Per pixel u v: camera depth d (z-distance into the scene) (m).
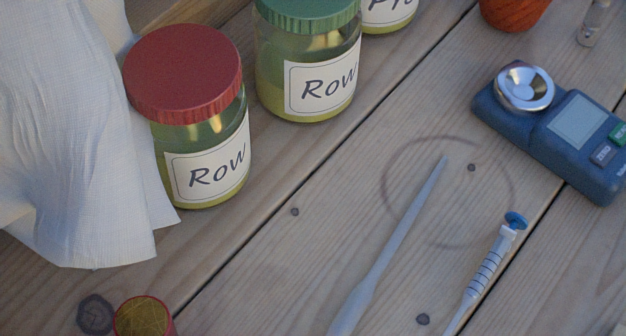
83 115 0.300
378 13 0.543
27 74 0.289
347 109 0.530
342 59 0.474
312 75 0.476
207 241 0.472
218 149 0.435
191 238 0.473
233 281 0.457
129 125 0.324
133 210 0.326
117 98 0.312
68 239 0.324
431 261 0.466
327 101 0.500
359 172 0.501
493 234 0.477
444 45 0.564
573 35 0.574
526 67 0.517
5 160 0.331
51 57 0.288
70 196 0.319
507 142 0.516
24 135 0.308
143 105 0.406
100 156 0.307
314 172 0.508
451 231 0.478
